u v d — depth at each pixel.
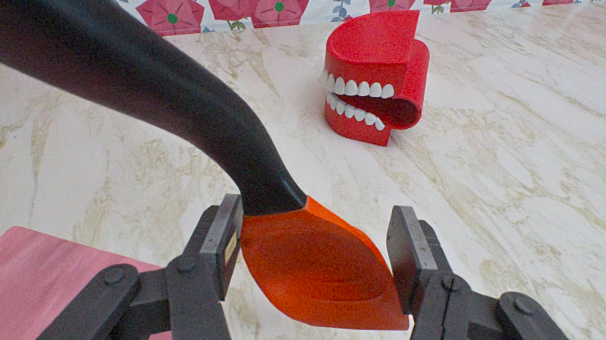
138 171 0.284
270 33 0.468
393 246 0.135
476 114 0.351
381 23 0.312
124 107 0.076
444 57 0.433
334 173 0.288
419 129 0.331
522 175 0.292
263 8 0.461
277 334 0.198
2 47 0.055
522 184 0.284
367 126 0.301
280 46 0.443
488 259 0.235
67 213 0.253
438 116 0.347
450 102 0.364
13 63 0.060
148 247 0.235
